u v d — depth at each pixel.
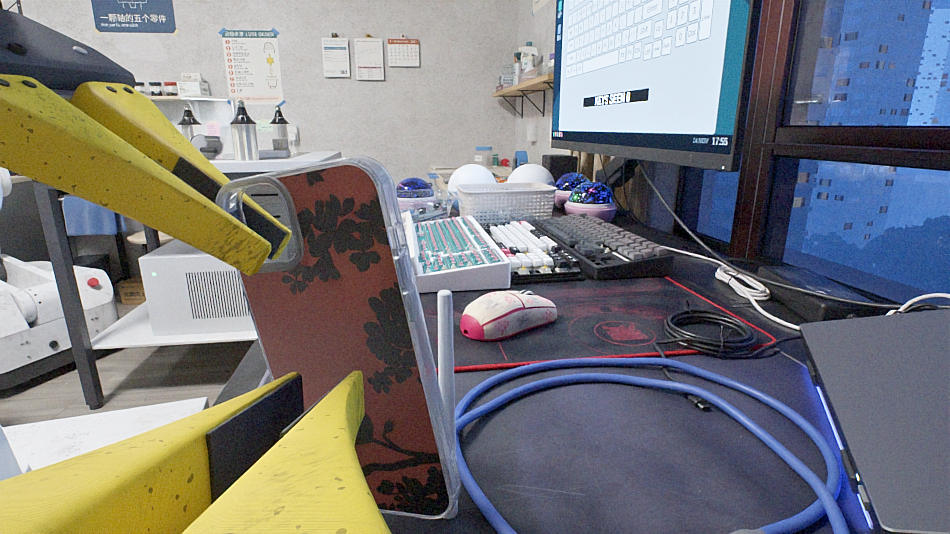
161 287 1.728
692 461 0.347
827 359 0.425
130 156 0.182
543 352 0.511
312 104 2.797
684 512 0.301
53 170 0.172
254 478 0.086
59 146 0.169
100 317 2.062
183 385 1.875
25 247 2.420
